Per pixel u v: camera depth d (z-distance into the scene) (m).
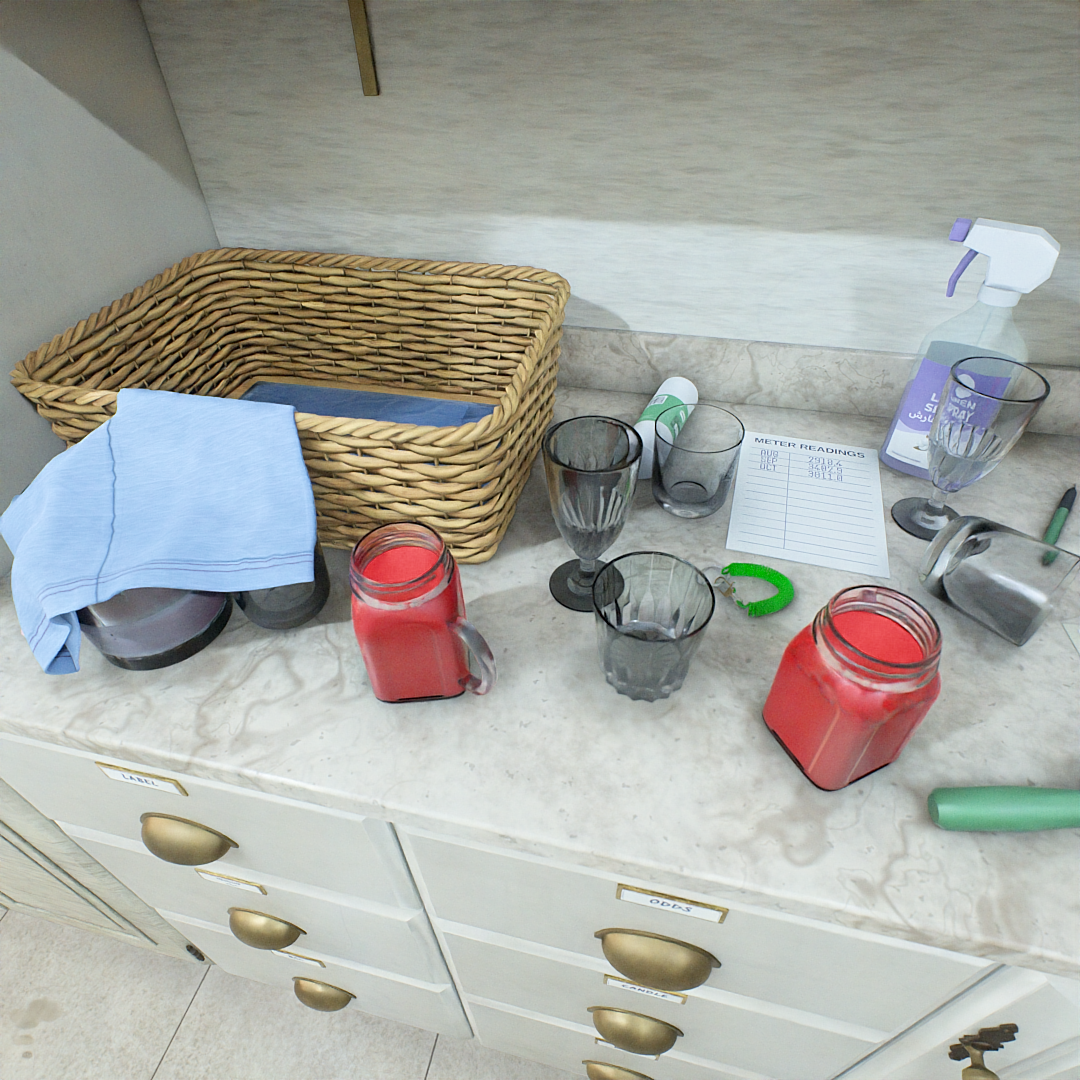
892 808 0.461
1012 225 0.579
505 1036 0.930
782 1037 0.639
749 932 0.487
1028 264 0.575
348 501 0.599
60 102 0.641
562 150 0.714
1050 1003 0.451
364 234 0.827
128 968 1.194
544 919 0.570
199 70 0.743
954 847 0.441
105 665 0.567
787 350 0.784
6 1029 1.132
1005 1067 0.564
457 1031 0.988
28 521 0.540
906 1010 0.519
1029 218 0.659
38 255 0.641
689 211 0.725
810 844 0.445
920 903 0.417
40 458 0.672
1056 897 0.418
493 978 0.737
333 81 0.720
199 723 0.524
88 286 0.698
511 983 0.734
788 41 0.611
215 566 0.506
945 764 0.484
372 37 0.684
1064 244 0.667
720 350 0.803
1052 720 0.508
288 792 0.497
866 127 0.641
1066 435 0.778
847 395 0.804
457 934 0.659
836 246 0.715
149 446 0.552
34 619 0.509
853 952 0.469
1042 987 0.437
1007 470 0.732
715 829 0.454
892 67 0.607
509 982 0.733
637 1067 0.870
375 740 0.509
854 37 0.599
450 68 0.687
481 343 0.817
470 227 0.791
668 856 0.441
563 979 0.678
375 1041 1.108
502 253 0.803
